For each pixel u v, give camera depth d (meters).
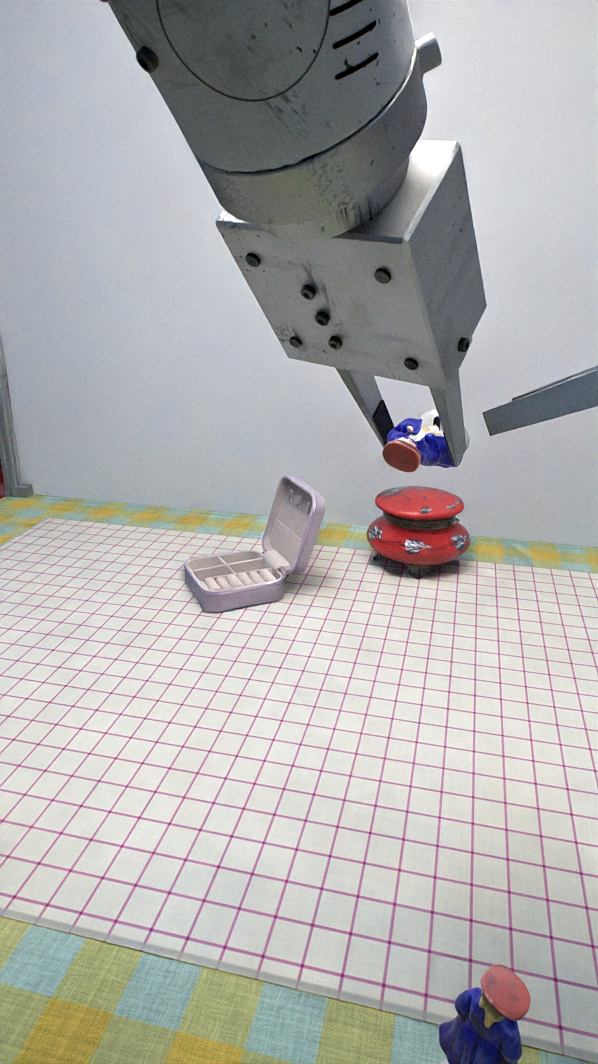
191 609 0.781
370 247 0.240
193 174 0.914
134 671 0.664
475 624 0.754
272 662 0.680
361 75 0.193
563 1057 0.347
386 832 0.481
